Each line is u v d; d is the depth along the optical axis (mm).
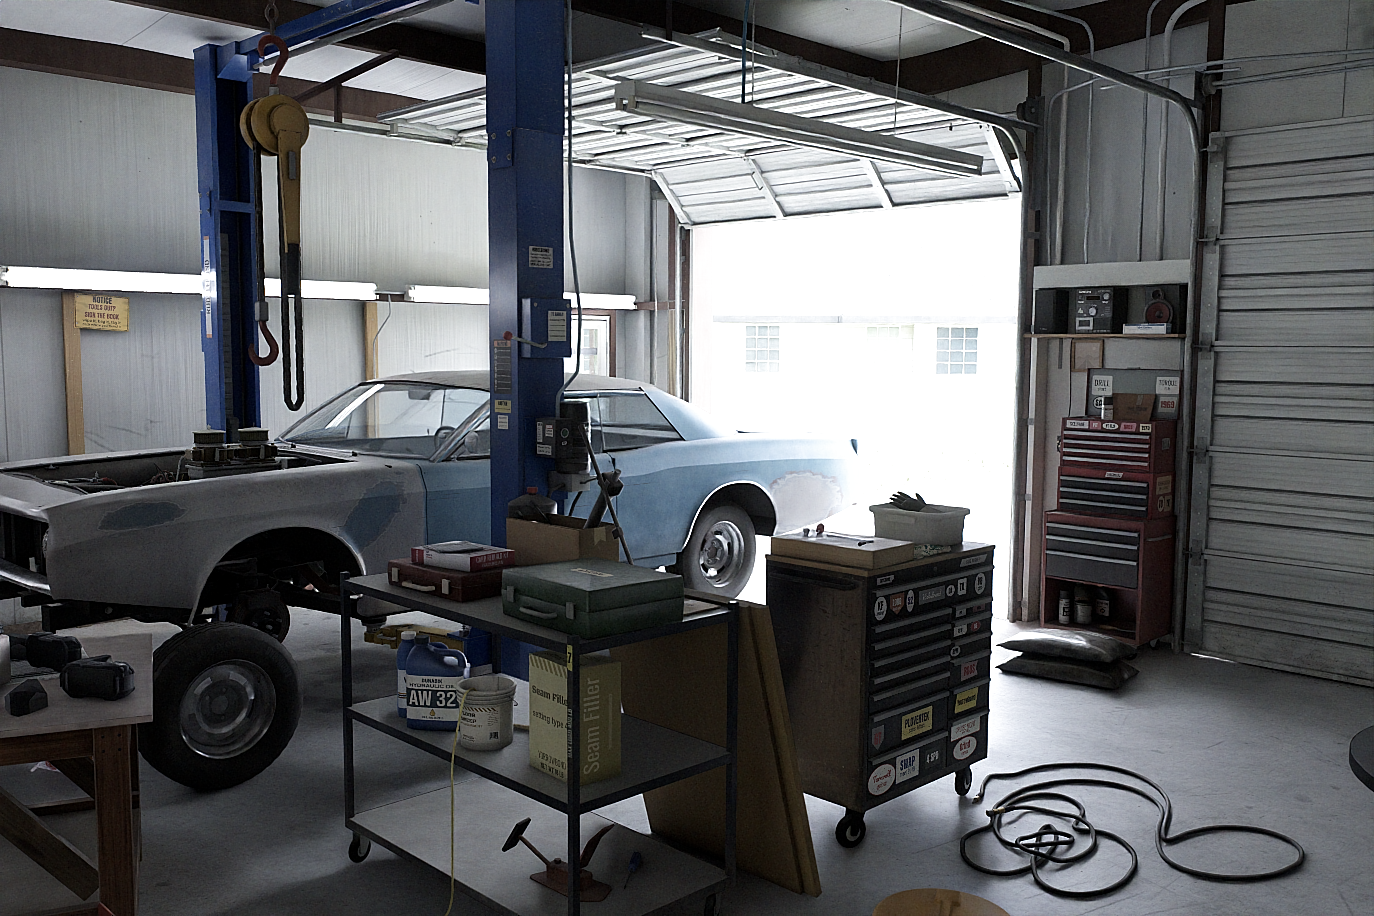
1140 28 7295
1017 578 7957
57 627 5065
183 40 7332
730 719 3723
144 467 6246
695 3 7205
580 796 3360
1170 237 7359
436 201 9311
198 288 7737
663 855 3921
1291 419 6721
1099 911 3883
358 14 6304
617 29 7533
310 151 8555
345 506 5431
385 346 9097
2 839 3832
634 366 10717
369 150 8876
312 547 5792
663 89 4594
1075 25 7588
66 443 7551
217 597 5550
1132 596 7394
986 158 7711
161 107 7807
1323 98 6525
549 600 3413
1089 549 7116
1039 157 7713
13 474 5735
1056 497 7944
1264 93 6738
